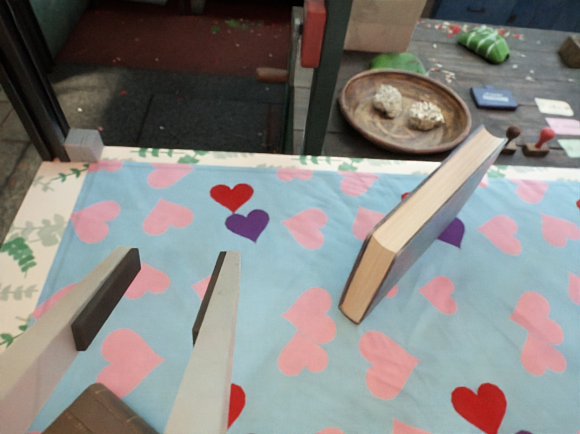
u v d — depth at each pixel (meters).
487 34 1.251
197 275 0.509
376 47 1.220
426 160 0.959
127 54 2.337
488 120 1.076
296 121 1.000
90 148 0.582
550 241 0.596
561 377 0.472
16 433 0.064
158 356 0.444
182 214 0.564
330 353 0.464
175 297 0.488
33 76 0.496
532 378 0.468
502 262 0.565
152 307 0.478
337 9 0.639
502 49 1.231
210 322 0.079
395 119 1.030
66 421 0.358
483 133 0.478
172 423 0.058
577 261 0.578
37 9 2.064
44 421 0.397
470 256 0.566
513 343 0.493
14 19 0.456
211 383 0.065
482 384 0.459
